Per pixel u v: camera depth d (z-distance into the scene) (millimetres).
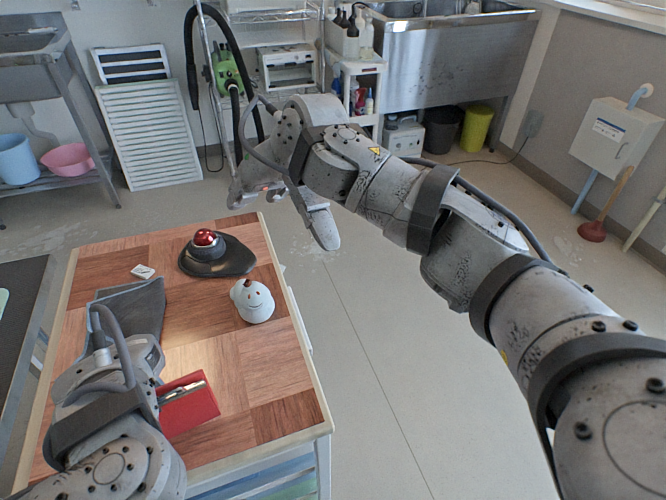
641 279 1716
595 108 1767
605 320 185
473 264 274
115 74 1995
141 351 319
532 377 185
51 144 2163
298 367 500
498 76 2199
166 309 570
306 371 496
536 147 2275
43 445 231
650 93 1632
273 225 1984
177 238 691
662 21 1603
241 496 547
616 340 167
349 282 1688
